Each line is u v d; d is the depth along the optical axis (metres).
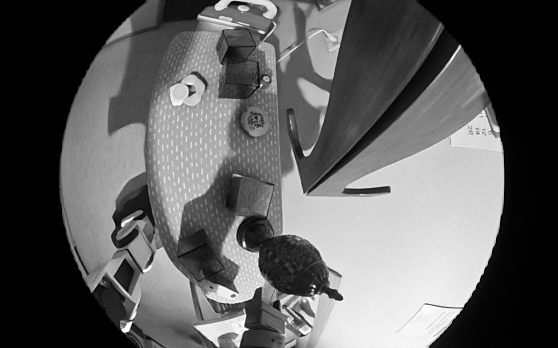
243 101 0.331
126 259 0.219
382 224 0.310
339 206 0.433
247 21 0.253
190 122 0.264
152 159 0.221
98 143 0.387
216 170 0.312
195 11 0.554
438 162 0.173
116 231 0.388
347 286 0.397
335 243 0.452
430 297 0.118
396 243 0.268
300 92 0.512
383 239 0.304
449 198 0.149
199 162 0.288
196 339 0.787
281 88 0.610
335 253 0.452
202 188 0.295
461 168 0.117
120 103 0.481
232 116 0.320
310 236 0.559
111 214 0.515
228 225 0.335
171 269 0.842
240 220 0.353
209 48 0.246
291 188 0.635
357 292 0.356
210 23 0.222
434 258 0.159
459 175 0.123
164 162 0.239
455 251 0.105
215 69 0.273
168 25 0.459
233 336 0.385
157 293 0.688
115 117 0.480
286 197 0.674
